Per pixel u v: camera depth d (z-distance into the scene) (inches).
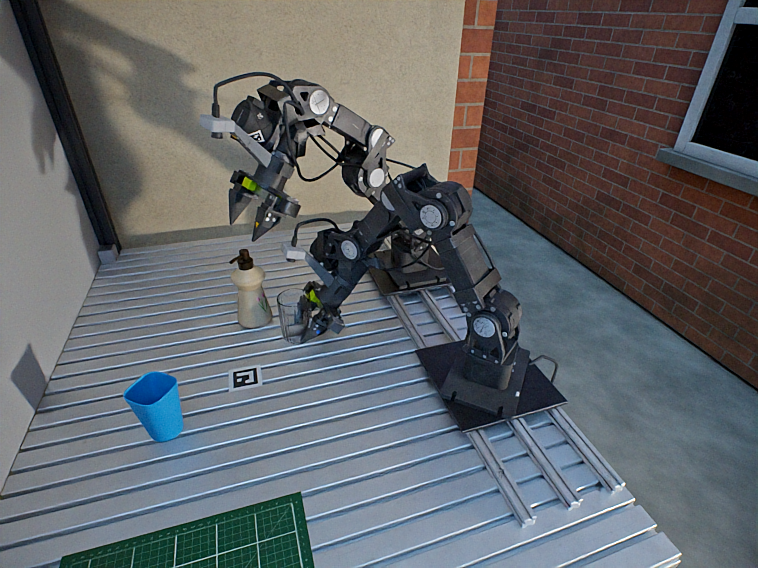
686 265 89.13
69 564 20.30
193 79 45.01
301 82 27.65
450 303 40.15
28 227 30.98
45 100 37.07
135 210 49.92
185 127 47.12
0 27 31.14
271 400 29.61
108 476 24.36
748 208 76.11
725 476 64.36
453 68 53.24
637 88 93.68
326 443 27.35
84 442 26.20
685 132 83.03
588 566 21.05
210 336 35.13
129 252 46.53
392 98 52.79
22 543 21.33
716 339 85.28
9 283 27.48
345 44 47.95
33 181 32.78
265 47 45.61
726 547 55.45
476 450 26.56
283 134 27.74
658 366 84.90
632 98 95.27
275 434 27.63
